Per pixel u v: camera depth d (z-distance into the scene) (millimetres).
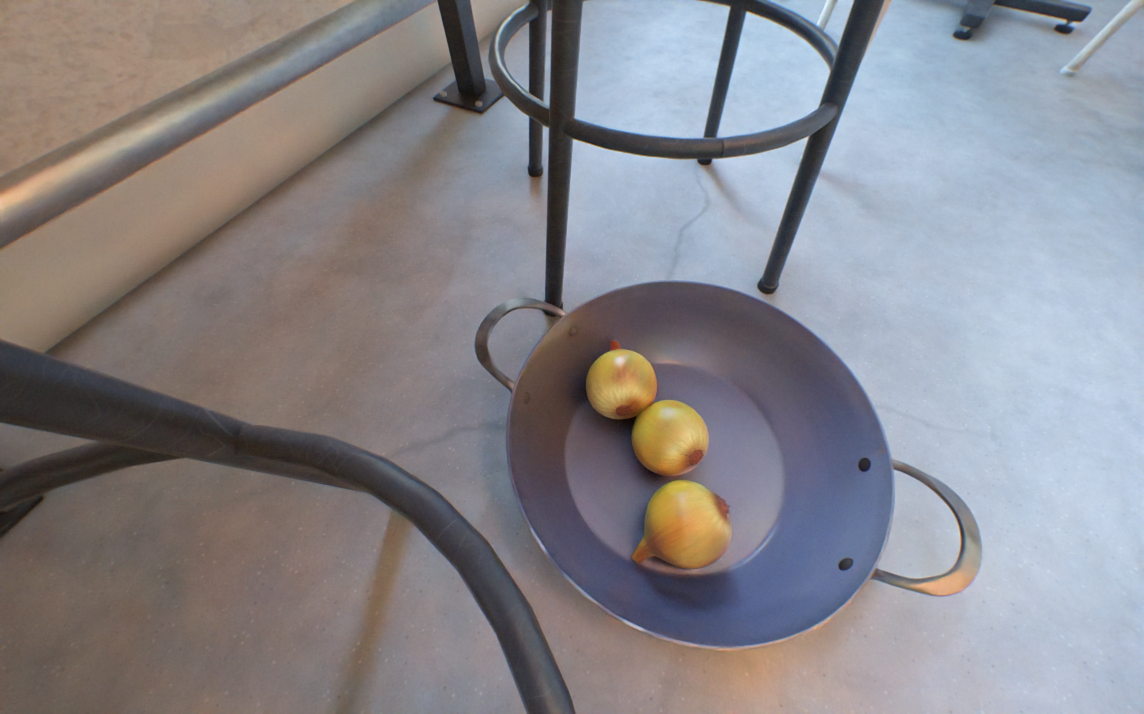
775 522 386
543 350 388
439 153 686
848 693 323
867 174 682
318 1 594
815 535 353
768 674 328
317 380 457
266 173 611
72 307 475
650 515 341
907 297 541
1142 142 753
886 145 729
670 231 598
